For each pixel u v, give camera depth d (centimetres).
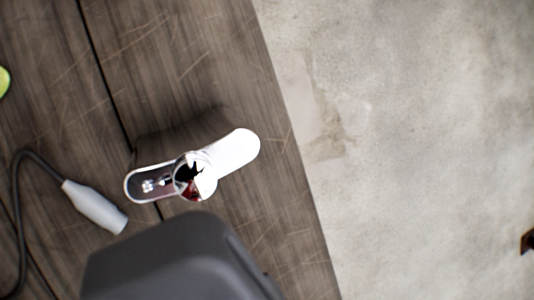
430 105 139.6
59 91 31.6
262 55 35.1
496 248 168.8
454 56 137.4
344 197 139.9
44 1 29.4
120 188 34.9
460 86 141.1
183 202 36.6
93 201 32.6
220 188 37.2
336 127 132.6
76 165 33.5
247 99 35.7
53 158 32.8
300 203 39.5
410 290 159.8
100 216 32.8
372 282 153.0
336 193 138.7
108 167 34.2
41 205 33.4
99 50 31.7
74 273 35.7
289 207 39.3
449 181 150.2
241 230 38.7
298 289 42.0
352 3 123.7
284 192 38.8
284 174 38.3
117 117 33.6
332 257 145.0
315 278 42.2
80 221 34.7
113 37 31.7
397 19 128.6
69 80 31.6
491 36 139.7
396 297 158.8
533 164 162.4
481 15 136.4
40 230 33.9
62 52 30.9
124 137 34.0
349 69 128.9
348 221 142.7
